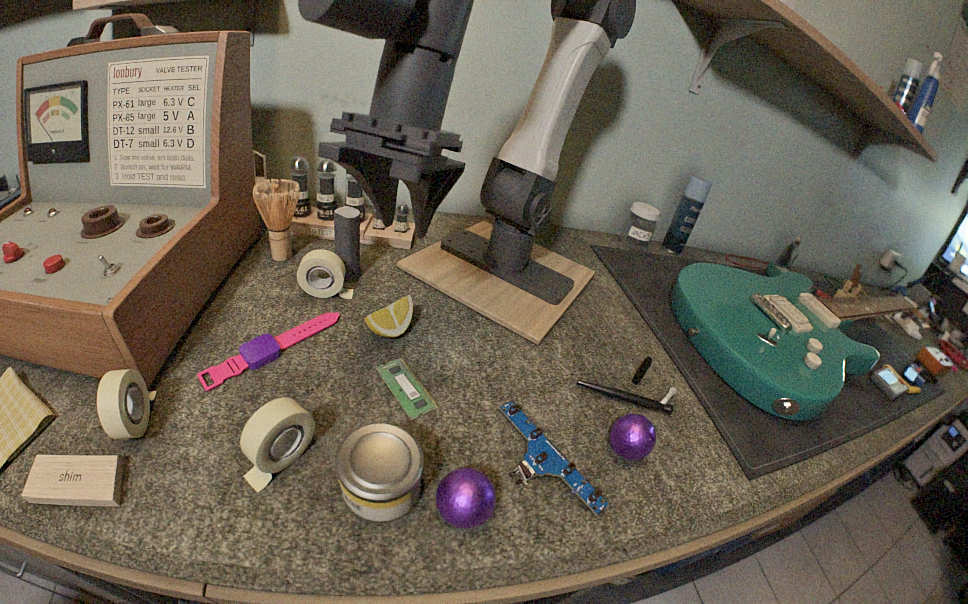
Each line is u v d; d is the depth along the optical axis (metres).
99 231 0.272
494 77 0.555
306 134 0.552
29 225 0.253
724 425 0.363
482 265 0.516
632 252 0.704
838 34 0.542
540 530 0.247
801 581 0.849
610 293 0.558
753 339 0.433
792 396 0.356
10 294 0.174
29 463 0.155
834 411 0.414
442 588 0.201
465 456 0.289
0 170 0.387
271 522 0.207
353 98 0.535
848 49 0.563
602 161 0.675
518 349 0.412
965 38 0.515
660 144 0.669
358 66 0.506
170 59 0.283
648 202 0.745
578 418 0.346
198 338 0.316
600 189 0.710
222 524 0.193
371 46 0.492
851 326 0.689
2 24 0.248
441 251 0.538
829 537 0.989
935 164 0.812
